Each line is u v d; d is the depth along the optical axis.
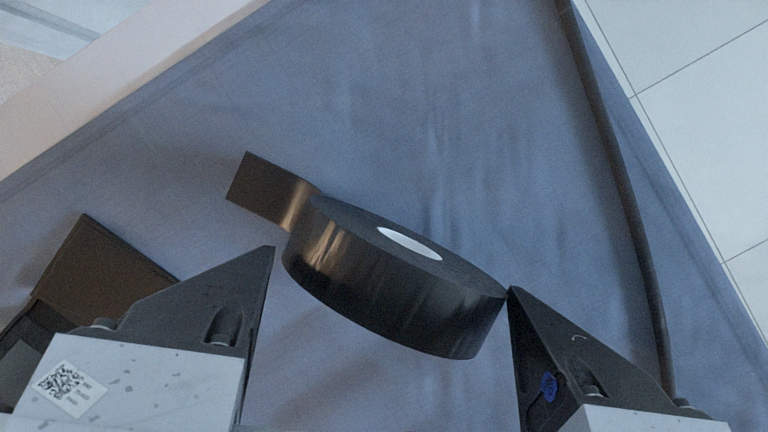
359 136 0.249
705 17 1.093
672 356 0.252
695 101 1.111
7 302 0.268
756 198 1.126
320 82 0.247
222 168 0.254
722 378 0.252
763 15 1.086
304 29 0.245
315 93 0.248
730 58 1.098
